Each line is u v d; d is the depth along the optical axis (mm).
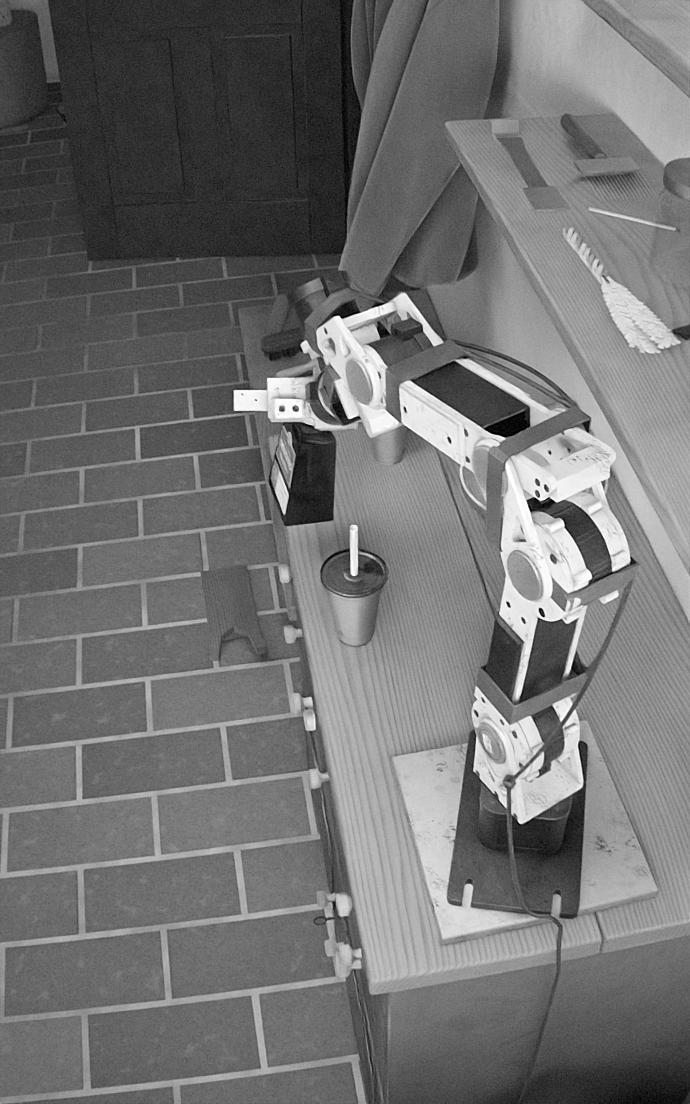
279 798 2198
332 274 1043
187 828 2148
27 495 2884
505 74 1815
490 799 1071
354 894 1097
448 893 1068
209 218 3662
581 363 965
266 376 2445
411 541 1469
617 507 1510
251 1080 1774
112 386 3231
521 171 1228
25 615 2571
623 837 1119
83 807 2184
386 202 1773
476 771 1088
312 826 2151
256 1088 1763
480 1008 1132
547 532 844
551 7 1538
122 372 3282
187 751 2285
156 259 3778
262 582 2639
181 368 3289
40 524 2801
